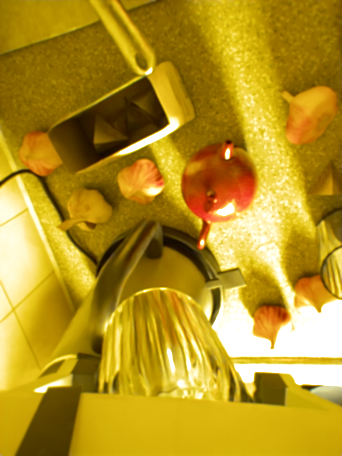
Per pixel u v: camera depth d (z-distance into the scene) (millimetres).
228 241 500
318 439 106
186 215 501
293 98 403
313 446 102
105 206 498
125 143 482
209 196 385
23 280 527
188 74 431
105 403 114
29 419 105
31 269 544
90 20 431
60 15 437
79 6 428
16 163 536
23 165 535
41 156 481
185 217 502
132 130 469
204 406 116
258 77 415
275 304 519
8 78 489
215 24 406
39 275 557
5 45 467
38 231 567
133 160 489
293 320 522
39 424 94
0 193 510
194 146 462
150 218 422
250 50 407
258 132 436
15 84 490
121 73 450
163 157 477
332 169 425
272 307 509
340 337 514
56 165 493
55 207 540
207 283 486
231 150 383
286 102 417
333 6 376
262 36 399
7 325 493
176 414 111
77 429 102
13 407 110
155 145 474
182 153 469
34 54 469
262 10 391
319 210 454
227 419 111
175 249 489
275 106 422
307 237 471
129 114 451
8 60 480
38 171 502
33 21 448
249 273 511
